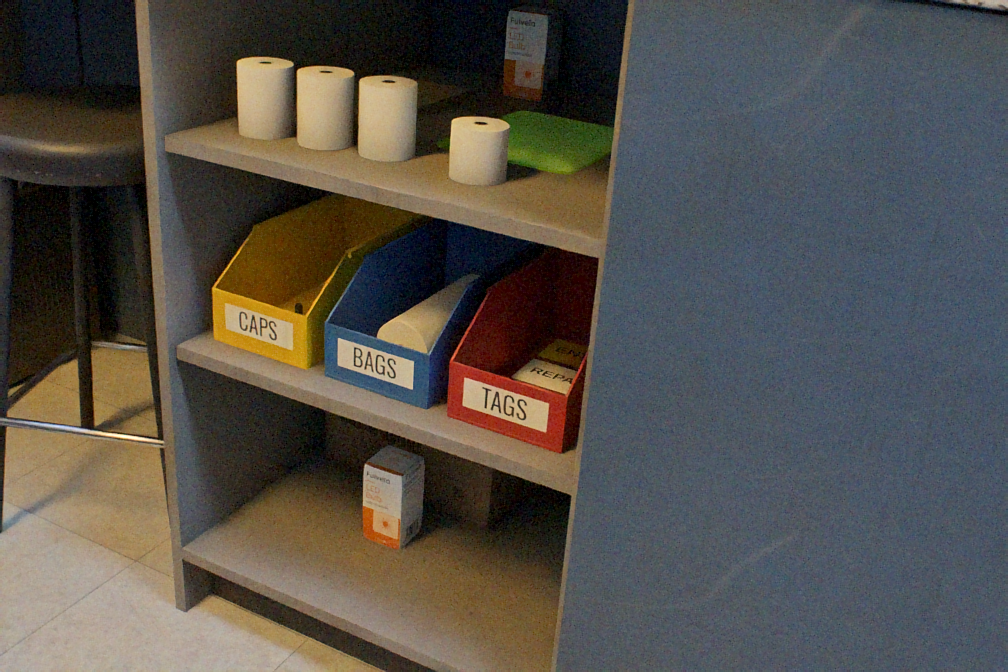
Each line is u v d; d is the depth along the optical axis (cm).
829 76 81.4
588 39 152.0
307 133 117.6
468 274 144.0
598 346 98.9
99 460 176.8
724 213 89.0
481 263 142.4
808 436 92.4
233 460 146.1
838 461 91.9
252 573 137.2
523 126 133.1
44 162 129.8
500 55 159.1
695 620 104.5
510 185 111.7
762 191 86.9
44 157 129.5
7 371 148.9
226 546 141.8
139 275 141.3
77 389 197.4
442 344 119.4
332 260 150.2
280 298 141.5
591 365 102.2
